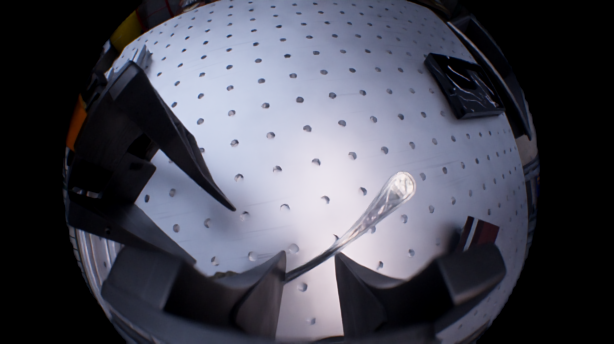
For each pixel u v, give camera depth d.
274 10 0.362
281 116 0.291
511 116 0.575
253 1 0.375
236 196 0.261
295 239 0.251
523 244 0.250
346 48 0.333
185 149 0.111
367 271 0.082
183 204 0.255
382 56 0.334
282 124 0.287
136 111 0.077
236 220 0.254
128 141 0.099
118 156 0.096
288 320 0.225
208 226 0.261
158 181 0.261
